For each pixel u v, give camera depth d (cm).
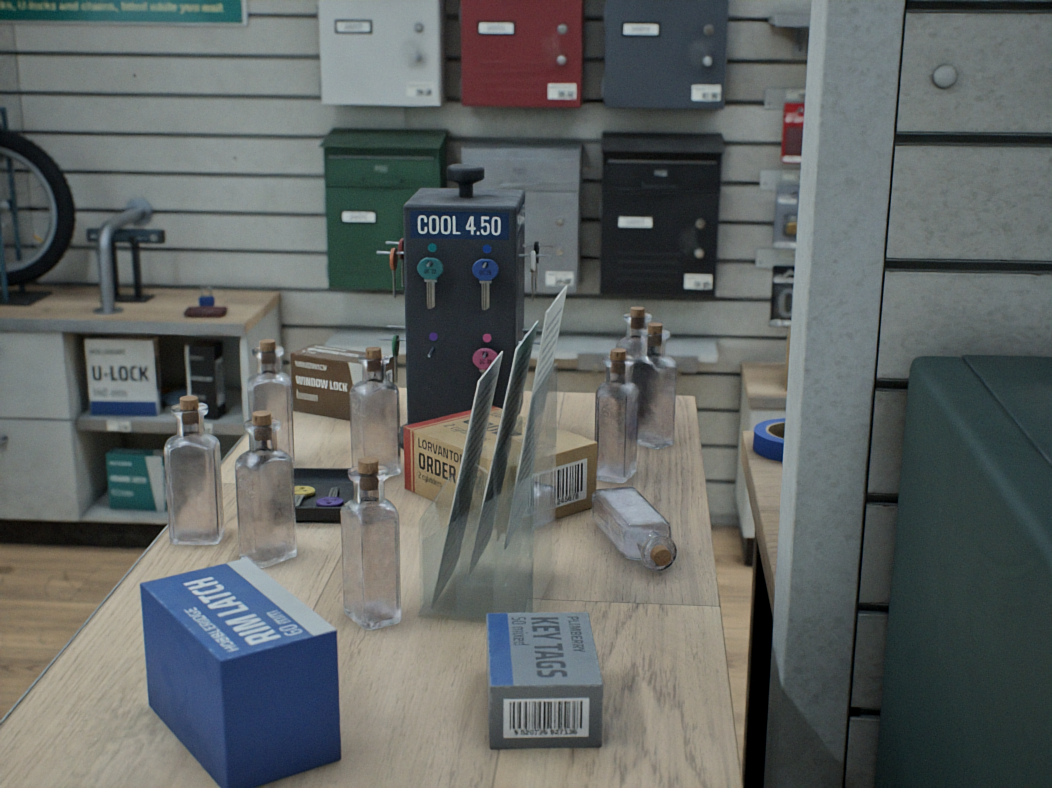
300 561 136.1
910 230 116.0
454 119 369.7
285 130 374.1
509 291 159.8
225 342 390.6
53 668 115.4
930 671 104.7
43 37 372.4
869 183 115.2
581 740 103.8
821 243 116.8
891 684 119.7
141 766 101.4
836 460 121.9
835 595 125.4
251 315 359.8
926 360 113.9
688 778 100.2
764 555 158.2
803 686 128.1
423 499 151.9
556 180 357.8
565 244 362.5
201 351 361.5
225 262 385.5
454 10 362.0
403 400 186.3
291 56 369.6
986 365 112.6
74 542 378.3
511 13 347.6
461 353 162.3
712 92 349.0
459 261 159.3
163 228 384.2
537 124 368.4
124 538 376.8
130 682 113.2
